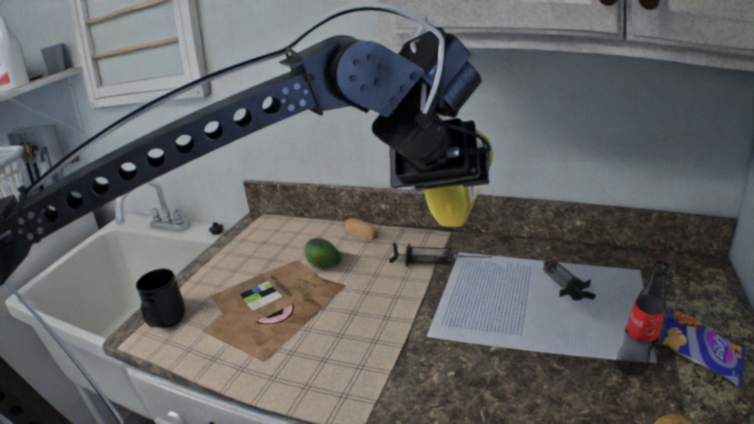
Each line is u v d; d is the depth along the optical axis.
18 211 0.327
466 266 1.044
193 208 1.487
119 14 1.199
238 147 1.310
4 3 1.367
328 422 0.694
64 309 1.328
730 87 0.804
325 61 0.403
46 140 1.528
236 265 1.120
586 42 0.627
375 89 0.418
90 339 0.979
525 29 0.637
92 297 1.443
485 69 0.990
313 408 0.720
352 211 1.260
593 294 0.874
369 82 0.412
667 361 0.714
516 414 0.675
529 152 1.045
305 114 1.190
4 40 1.105
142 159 0.365
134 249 1.504
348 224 1.202
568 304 0.891
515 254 1.069
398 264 1.070
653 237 1.008
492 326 0.861
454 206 0.613
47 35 1.366
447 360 0.796
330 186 1.249
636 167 0.969
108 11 1.226
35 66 1.458
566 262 1.020
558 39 0.641
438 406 0.708
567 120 0.979
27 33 1.396
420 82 0.461
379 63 0.409
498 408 0.690
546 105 0.981
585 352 0.769
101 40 1.287
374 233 1.159
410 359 0.807
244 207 1.408
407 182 0.557
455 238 1.156
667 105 0.880
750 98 0.795
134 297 1.607
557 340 0.806
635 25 0.571
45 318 1.056
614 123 0.944
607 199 1.028
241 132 0.395
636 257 1.005
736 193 0.898
